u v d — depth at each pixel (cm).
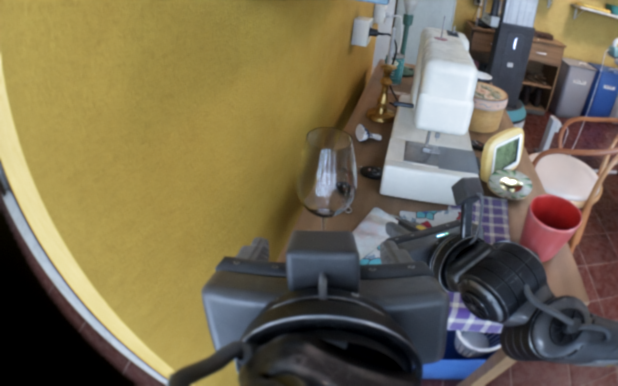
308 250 12.2
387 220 54.3
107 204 16.2
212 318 9.7
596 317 18.6
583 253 131.3
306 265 11.8
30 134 9.5
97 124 16.0
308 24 60.1
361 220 56.1
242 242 41.2
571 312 18.8
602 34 320.9
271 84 47.4
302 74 61.5
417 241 33.1
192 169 28.6
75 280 14.6
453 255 29.2
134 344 18.4
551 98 332.9
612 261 121.3
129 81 19.2
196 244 28.8
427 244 32.1
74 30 13.4
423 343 10.9
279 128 53.2
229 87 35.1
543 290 22.5
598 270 117.1
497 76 250.7
